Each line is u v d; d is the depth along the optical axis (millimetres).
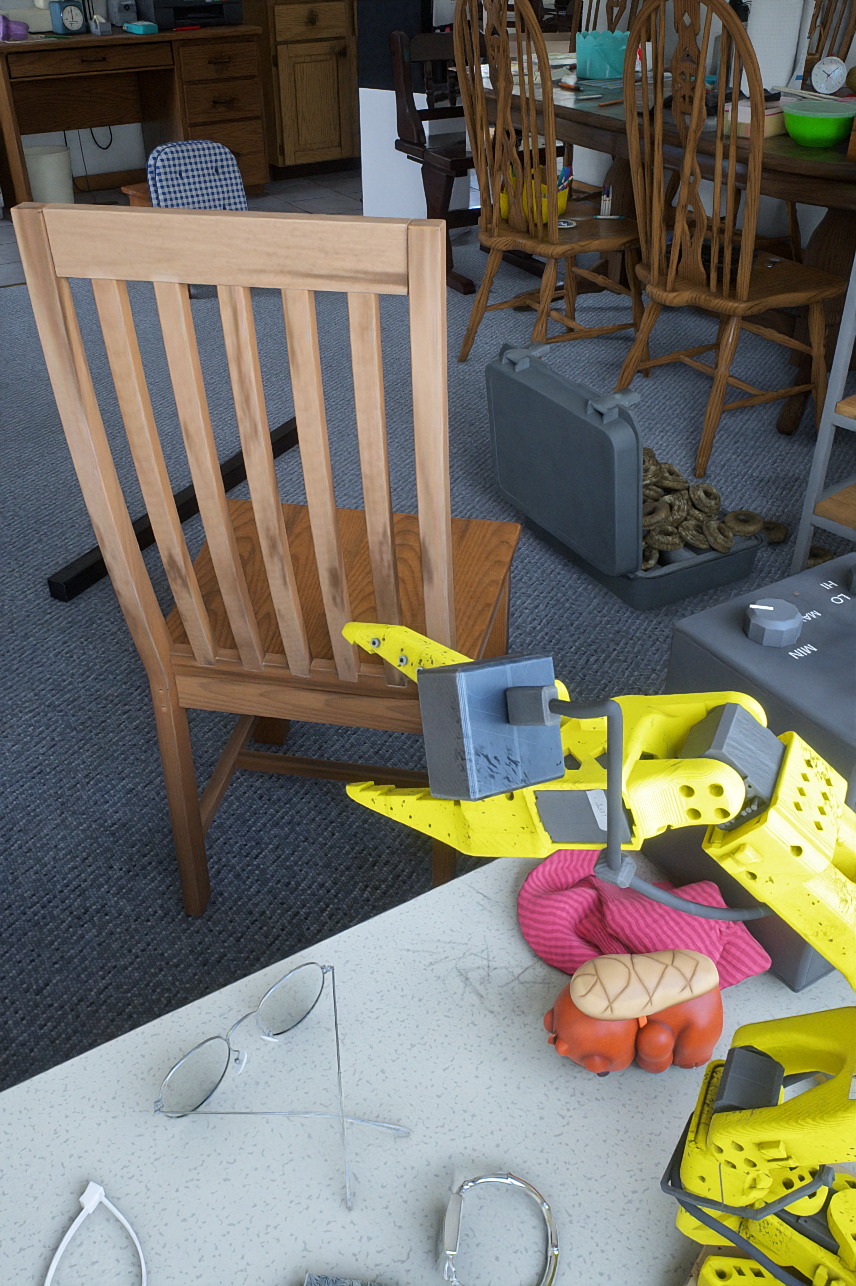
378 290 1043
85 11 5123
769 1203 492
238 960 1654
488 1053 667
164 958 1658
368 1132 626
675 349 3758
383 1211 589
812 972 686
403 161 4627
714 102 3167
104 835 1870
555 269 3258
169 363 1135
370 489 1195
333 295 4258
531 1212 588
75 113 5419
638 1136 623
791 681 628
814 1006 694
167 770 1575
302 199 5519
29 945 1679
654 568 2549
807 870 382
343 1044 673
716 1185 493
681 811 388
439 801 455
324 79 5643
